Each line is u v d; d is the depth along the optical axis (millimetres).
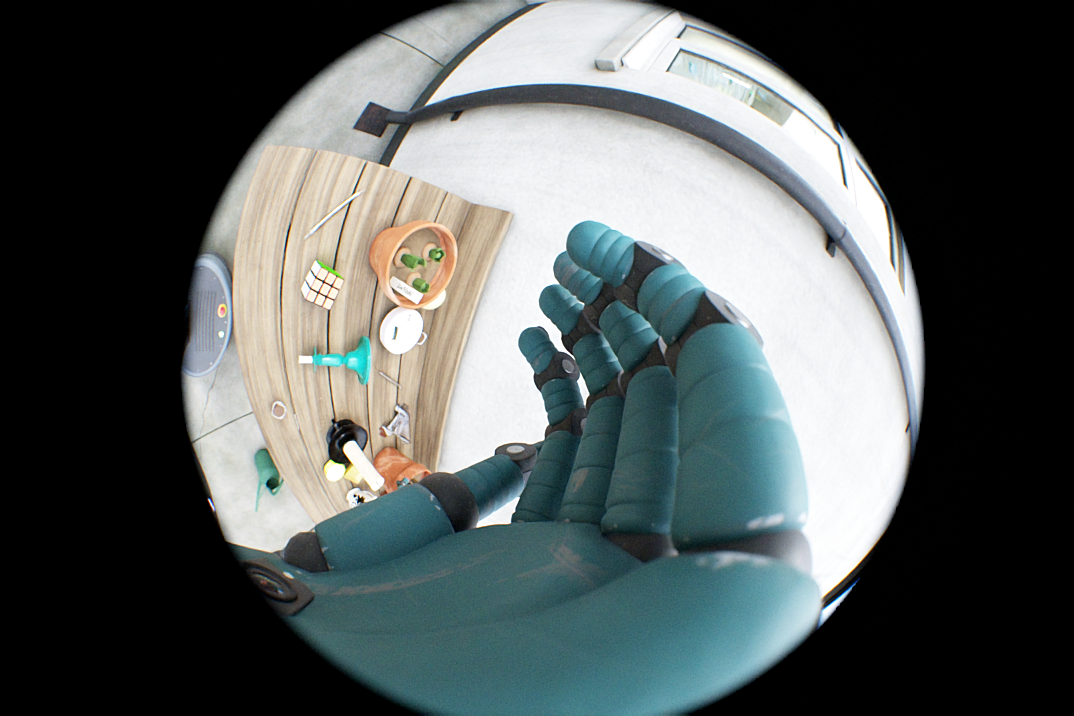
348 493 482
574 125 369
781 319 326
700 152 295
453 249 370
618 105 275
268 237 106
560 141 394
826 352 278
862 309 183
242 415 350
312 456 330
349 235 258
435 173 524
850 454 237
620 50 181
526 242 487
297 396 269
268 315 162
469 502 56
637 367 56
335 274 240
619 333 60
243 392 361
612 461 51
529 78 338
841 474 255
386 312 436
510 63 320
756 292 340
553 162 416
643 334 56
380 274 277
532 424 587
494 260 509
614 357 76
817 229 217
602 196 406
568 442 74
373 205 266
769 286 323
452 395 667
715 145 252
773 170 193
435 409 672
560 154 405
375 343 444
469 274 524
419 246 325
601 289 65
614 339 62
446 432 720
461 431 690
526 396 574
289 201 110
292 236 151
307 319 250
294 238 157
